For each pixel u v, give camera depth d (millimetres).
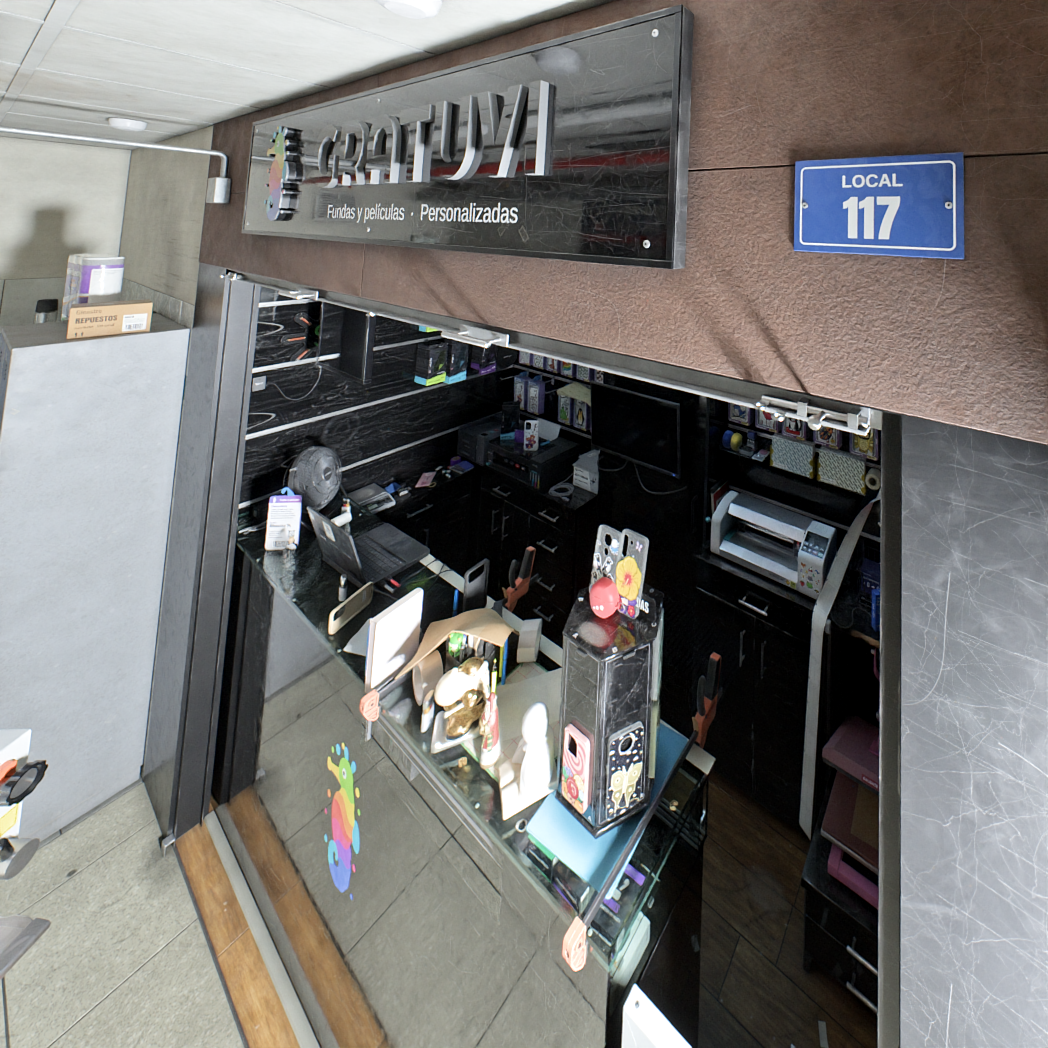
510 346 884
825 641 1693
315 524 1690
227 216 1825
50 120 2066
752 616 1842
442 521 2514
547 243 804
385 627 1272
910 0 555
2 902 1507
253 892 1535
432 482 2511
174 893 1539
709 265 671
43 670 1662
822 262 586
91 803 1749
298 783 1434
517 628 1460
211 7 898
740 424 2242
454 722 1138
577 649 998
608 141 747
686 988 1022
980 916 458
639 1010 771
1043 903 434
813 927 1396
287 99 1575
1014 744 454
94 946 1423
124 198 2913
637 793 981
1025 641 456
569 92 804
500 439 2679
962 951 463
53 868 1589
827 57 603
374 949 1167
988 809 461
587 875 906
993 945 451
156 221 2455
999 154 498
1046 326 464
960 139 516
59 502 1693
